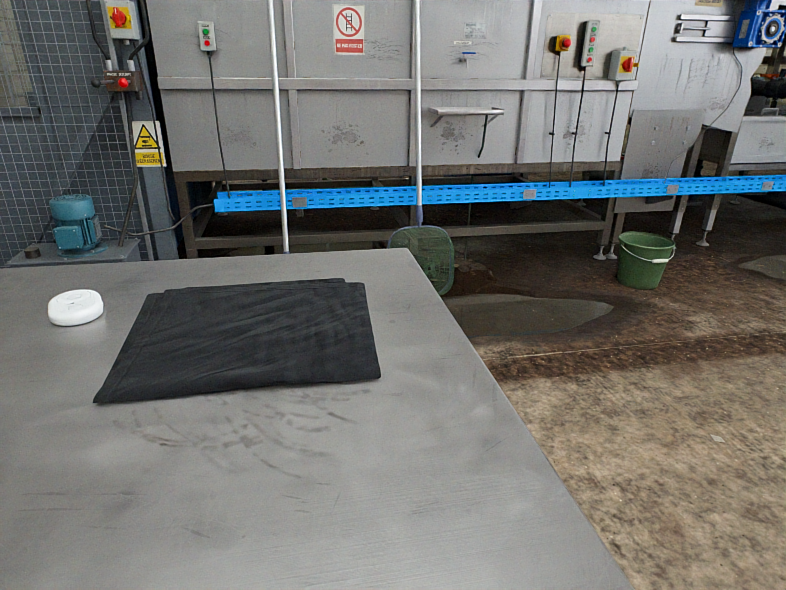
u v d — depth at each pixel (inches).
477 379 14.58
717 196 131.57
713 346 88.21
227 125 98.67
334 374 14.25
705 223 135.23
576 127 110.08
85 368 14.88
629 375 79.59
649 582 47.81
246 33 93.13
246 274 21.53
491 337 90.09
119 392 13.39
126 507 10.29
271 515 10.15
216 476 11.08
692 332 92.63
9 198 97.78
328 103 100.42
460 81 102.19
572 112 110.13
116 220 102.92
